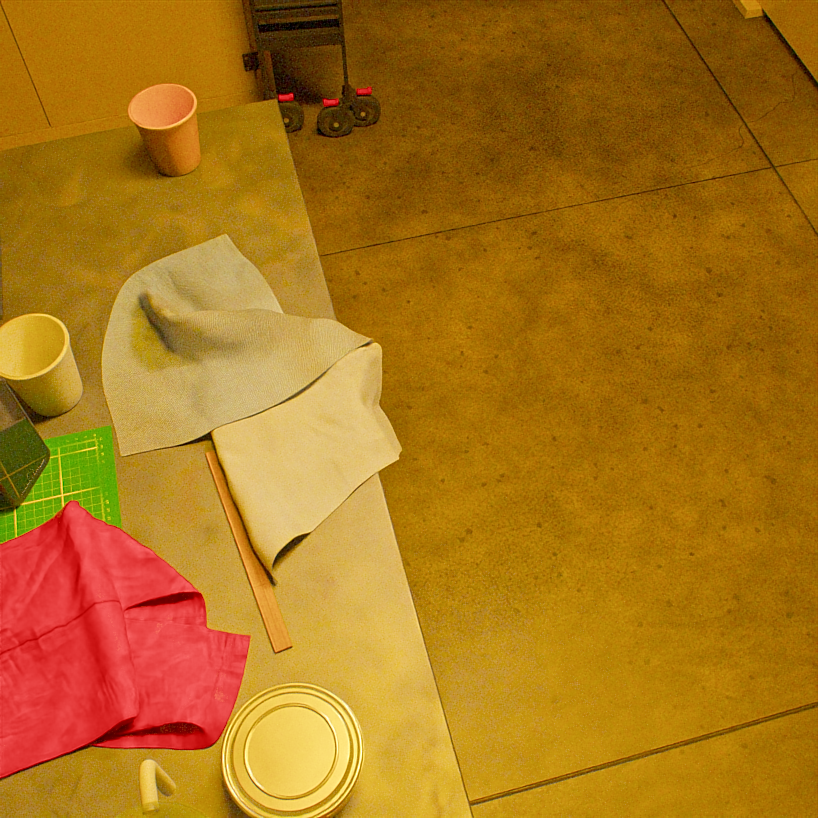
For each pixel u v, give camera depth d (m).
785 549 1.899
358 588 0.959
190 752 0.874
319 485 1.019
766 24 2.789
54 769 0.866
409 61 2.704
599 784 1.665
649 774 1.673
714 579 1.867
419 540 1.917
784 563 1.883
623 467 2.002
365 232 2.357
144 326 1.123
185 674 0.900
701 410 2.075
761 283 2.264
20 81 2.321
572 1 2.849
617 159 2.488
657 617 1.827
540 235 2.348
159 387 1.087
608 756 1.690
